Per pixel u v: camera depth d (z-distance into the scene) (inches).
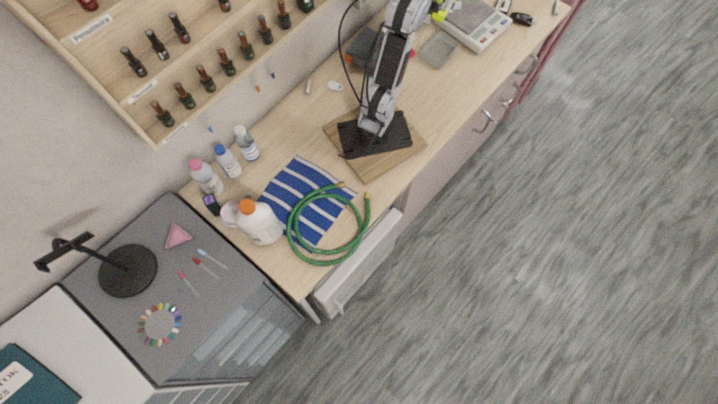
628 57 94.88
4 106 29.64
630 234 80.64
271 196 48.04
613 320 75.14
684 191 83.54
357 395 71.29
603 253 79.41
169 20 33.52
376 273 78.62
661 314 75.50
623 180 84.60
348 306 76.53
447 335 74.49
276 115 51.98
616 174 85.09
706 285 77.27
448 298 76.78
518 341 74.01
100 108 34.34
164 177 45.36
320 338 74.63
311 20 47.66
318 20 48.65
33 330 41.38
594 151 87.01
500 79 53.27
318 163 49.52
